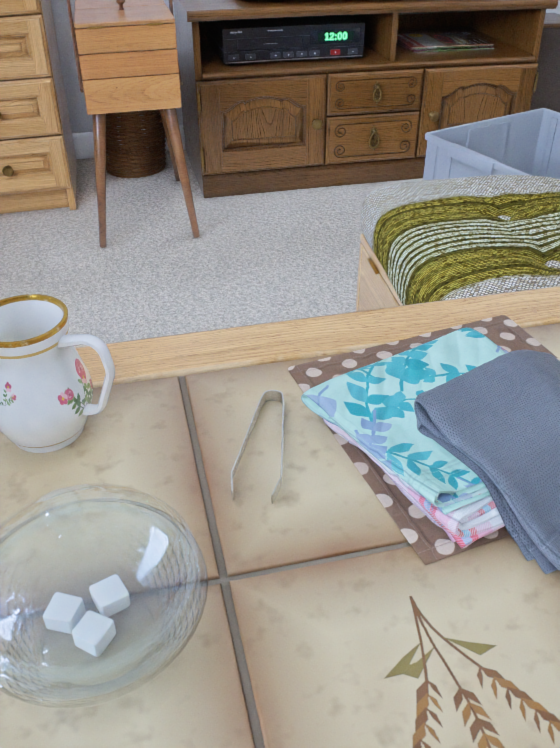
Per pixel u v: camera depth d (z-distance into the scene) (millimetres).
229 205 2222
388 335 600
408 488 432
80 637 348
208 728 332
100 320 1684
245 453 485
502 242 1064
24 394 447
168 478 465
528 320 619
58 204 2208
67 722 334
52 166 2087
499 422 453
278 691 347
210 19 1938
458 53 2243
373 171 2350
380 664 358
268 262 1916
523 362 499
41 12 1859
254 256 1944
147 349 584
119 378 553
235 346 587
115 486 459
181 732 330
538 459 433
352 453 483
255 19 2144
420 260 1054
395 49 2133
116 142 2333
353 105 2180
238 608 385
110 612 369
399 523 433
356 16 2367
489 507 421
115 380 552
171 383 547
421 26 2562
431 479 416
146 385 545
